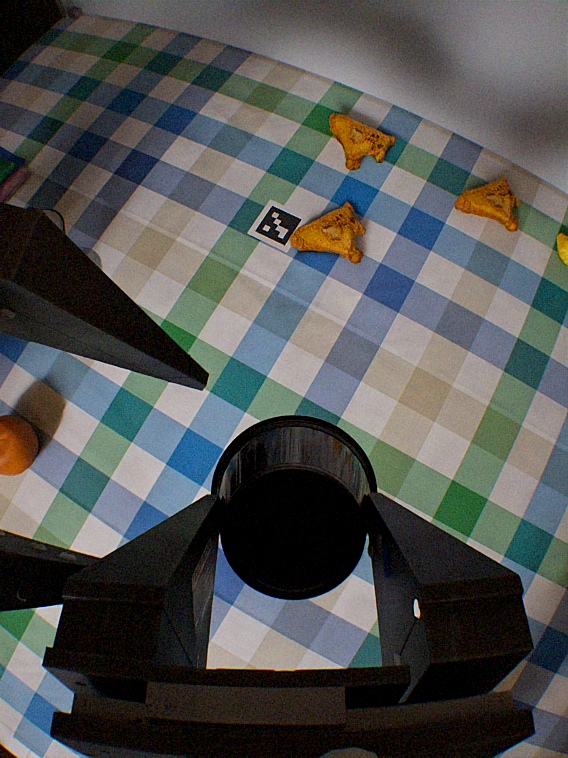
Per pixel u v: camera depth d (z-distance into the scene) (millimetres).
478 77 503
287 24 574
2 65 1344
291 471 180
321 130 615
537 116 504
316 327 551
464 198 559
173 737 85
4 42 1195
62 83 661
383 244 572
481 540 490
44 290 149
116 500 513
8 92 667
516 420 518
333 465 190
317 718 89
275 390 536
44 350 556
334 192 591
